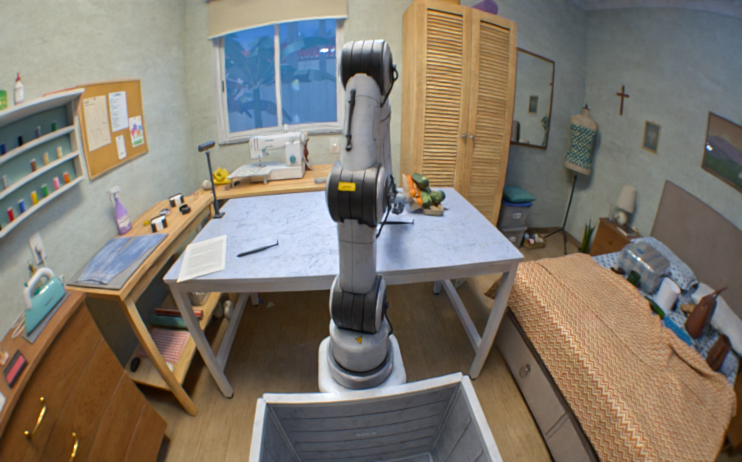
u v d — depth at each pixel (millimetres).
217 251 964
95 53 620
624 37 1222
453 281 1952
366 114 458
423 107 1647
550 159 2389
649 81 1107
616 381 559
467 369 1361
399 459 794
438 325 1677
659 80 982
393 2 1658
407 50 1693
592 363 662
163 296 1490
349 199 464
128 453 509
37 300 306
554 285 1066
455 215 1261
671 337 541
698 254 792
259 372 1333
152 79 1220
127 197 1126
